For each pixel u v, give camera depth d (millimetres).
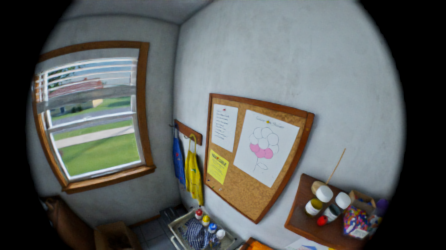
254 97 381
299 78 252
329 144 211
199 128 668
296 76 257
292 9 176
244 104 404
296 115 270
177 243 823
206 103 583
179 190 1281
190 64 640
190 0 377
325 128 218
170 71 804
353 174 140
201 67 566
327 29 128
